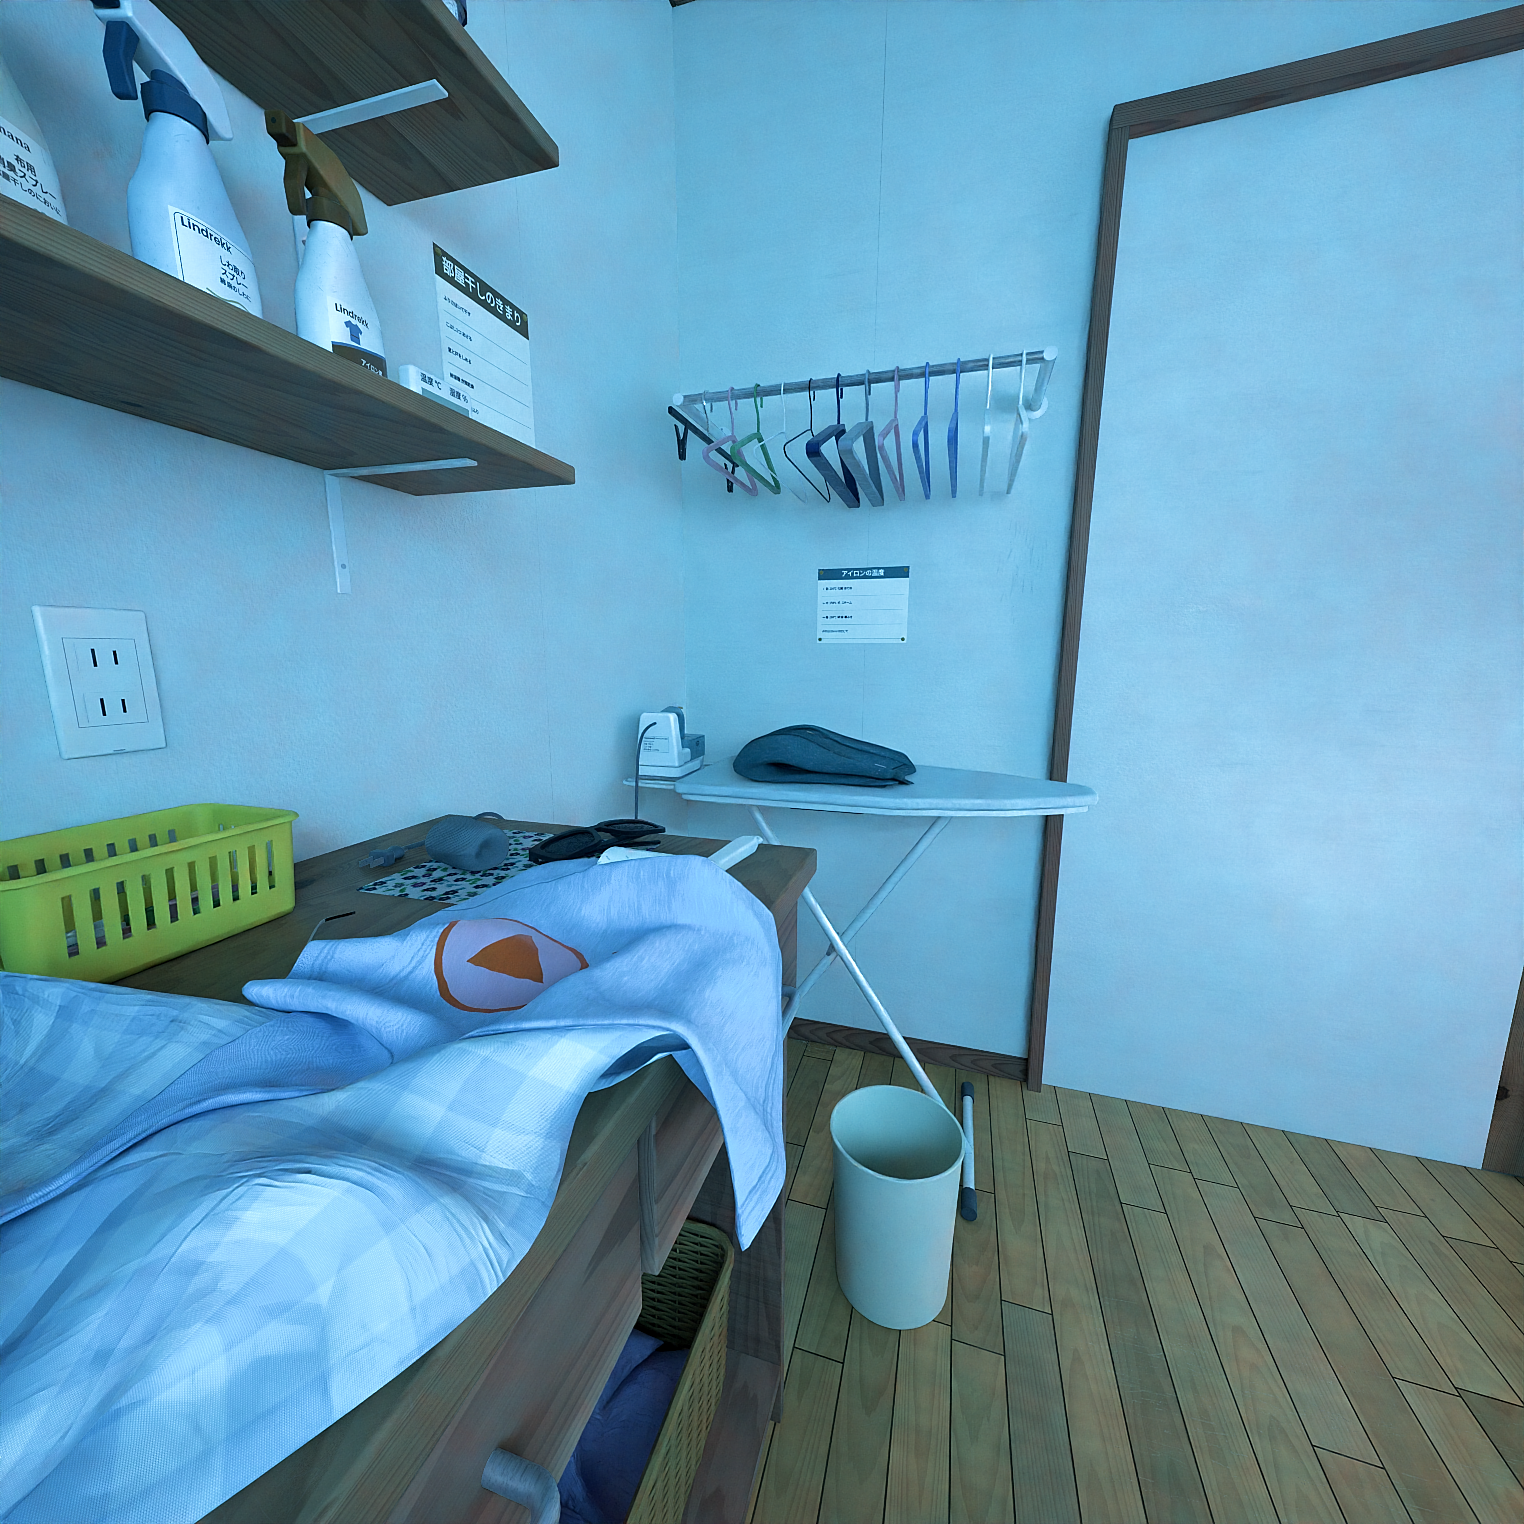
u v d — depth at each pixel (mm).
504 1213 257
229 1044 331
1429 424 1173
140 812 578
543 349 1066
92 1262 208
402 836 806
